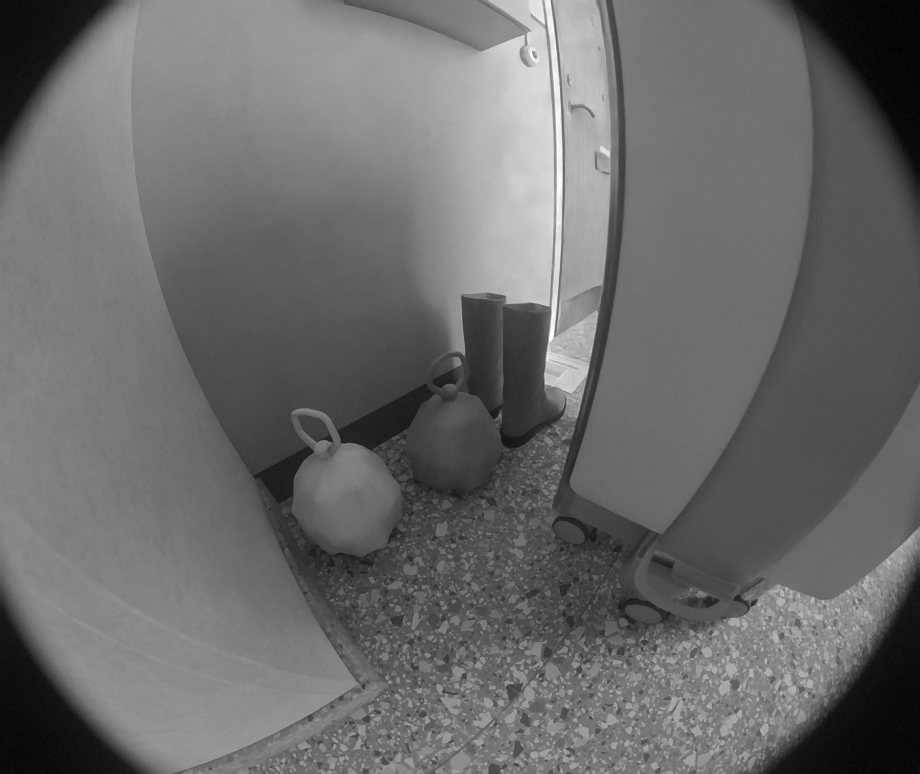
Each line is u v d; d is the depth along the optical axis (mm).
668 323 150
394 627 350
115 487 80
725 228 102
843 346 62
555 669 273
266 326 438
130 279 175
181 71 158
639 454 199
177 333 328
